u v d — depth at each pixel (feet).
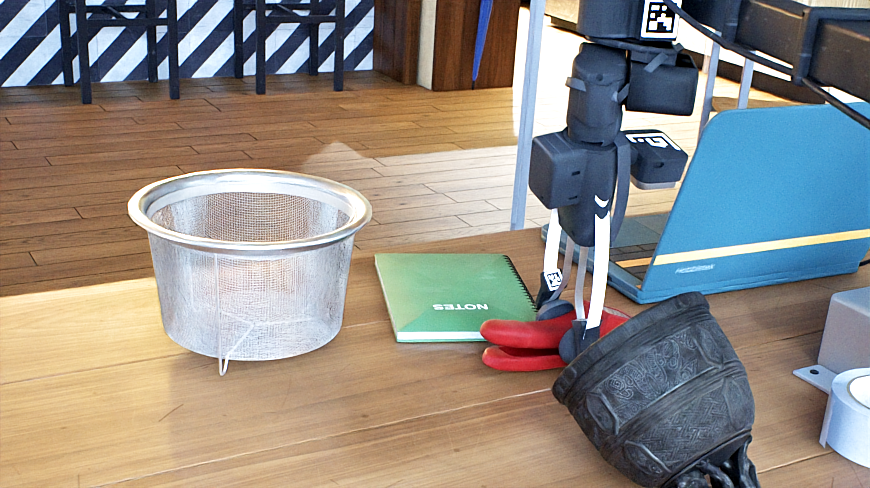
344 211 3.592
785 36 2.582
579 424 2.917
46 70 16.219
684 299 2.794
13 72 16.007
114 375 3.304
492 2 17.365
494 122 16.215
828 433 3.237
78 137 14.046
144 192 3.444
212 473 2.870
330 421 3.152
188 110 15.591
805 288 4.339
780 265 4.276
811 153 3.904
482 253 4.428
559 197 3.105
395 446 3.055
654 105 2.924
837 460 3.160
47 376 3.274
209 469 2.886
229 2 17.165
